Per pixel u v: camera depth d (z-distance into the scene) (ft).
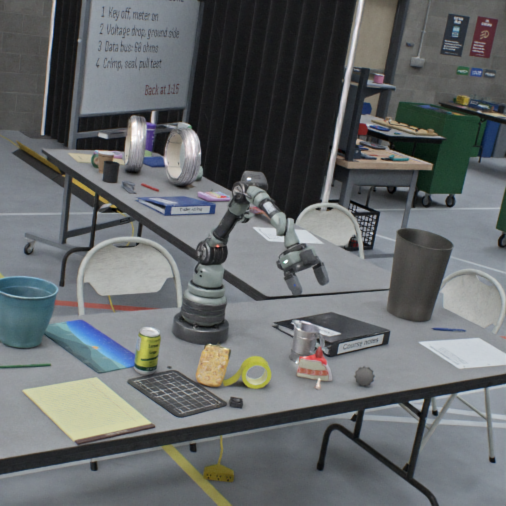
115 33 17.844
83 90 17.428
